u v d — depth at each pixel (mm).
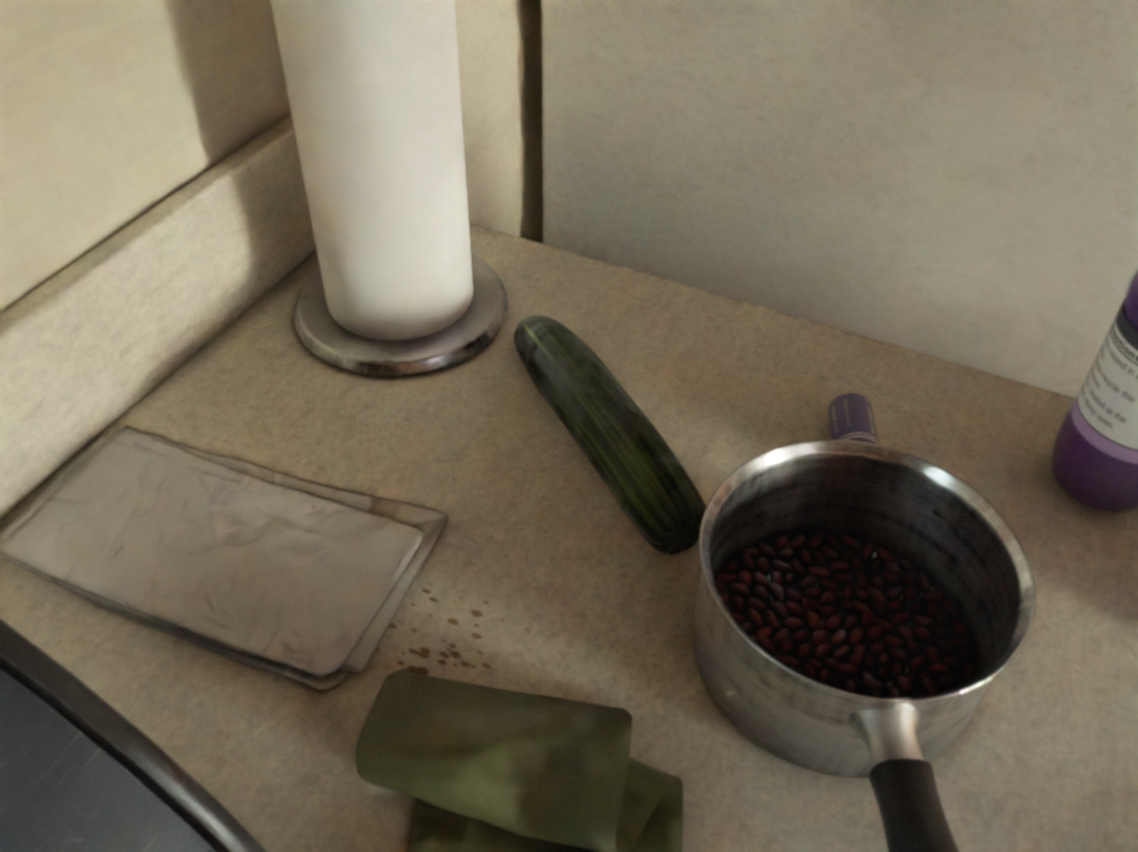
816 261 979
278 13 532
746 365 666
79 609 520
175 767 326
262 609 512
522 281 731
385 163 572
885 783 388
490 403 637
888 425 626
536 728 437
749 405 638
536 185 1129
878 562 535
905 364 669
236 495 567
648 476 539
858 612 514
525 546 554
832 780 457
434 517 559
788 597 520
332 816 442
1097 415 539
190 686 488
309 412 629
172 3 581
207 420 623
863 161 893
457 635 512
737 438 616
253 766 459
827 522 546
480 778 429
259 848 344
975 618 500
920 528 520
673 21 890
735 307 711
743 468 495
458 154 608
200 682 490
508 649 506
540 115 1081
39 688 311
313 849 431
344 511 559
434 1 531
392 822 441
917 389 651
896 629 507
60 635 508
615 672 497
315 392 642
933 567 525
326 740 469
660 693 489
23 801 298
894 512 525
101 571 526
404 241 610
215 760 460
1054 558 551
